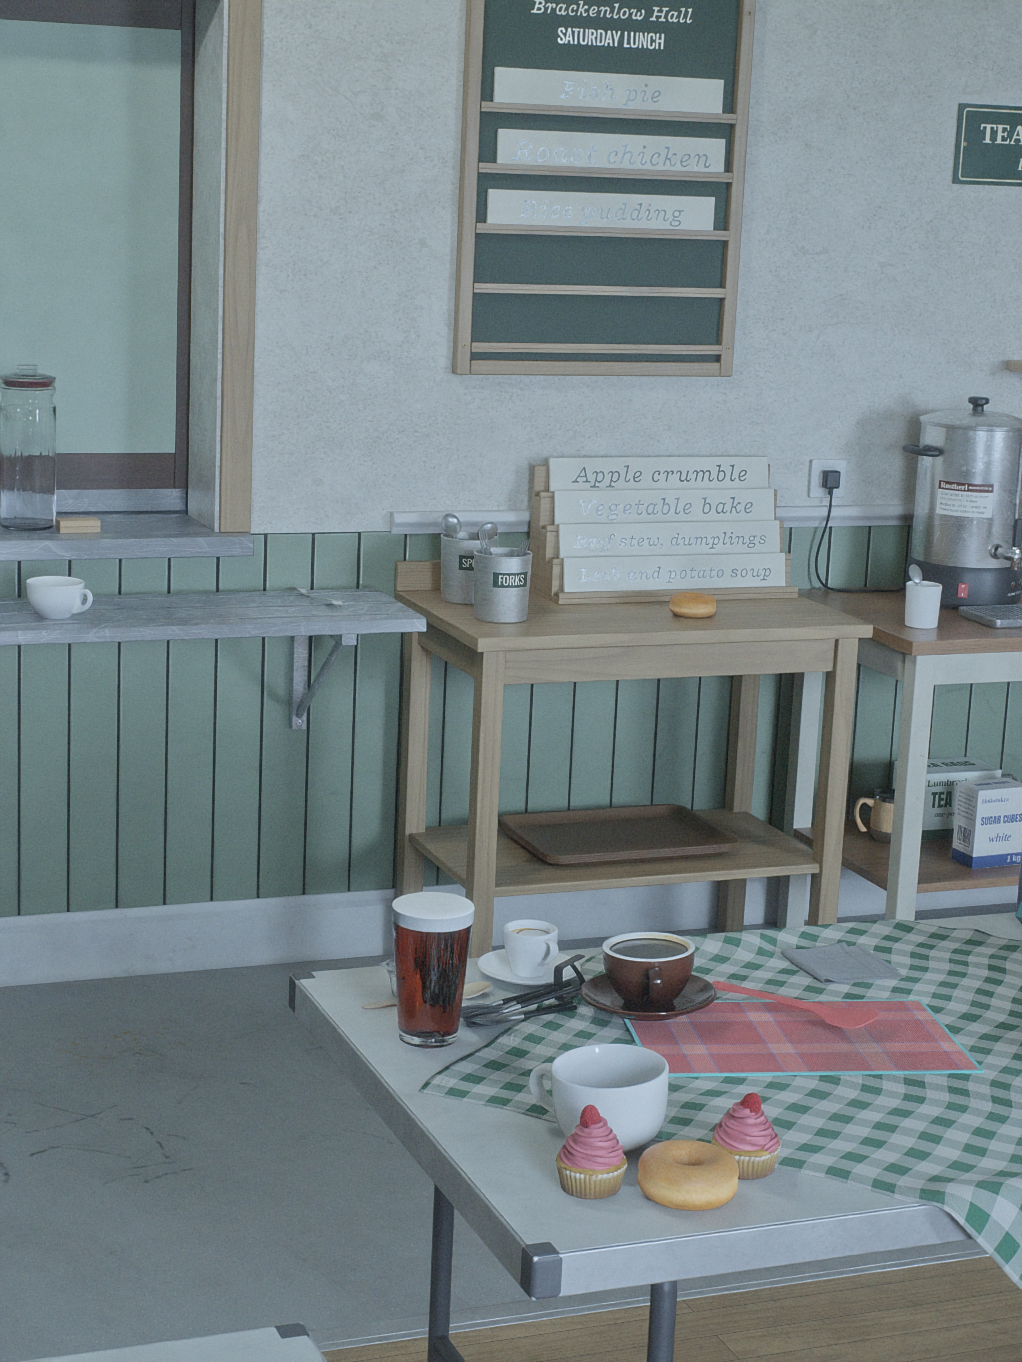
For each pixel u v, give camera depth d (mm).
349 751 5040
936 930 3073
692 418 5167
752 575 5082
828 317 5232
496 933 5237
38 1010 4742
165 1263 3714
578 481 5025
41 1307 3559
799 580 5338
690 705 5306
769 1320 3619
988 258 5342
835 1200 2271
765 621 4834
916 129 5211
